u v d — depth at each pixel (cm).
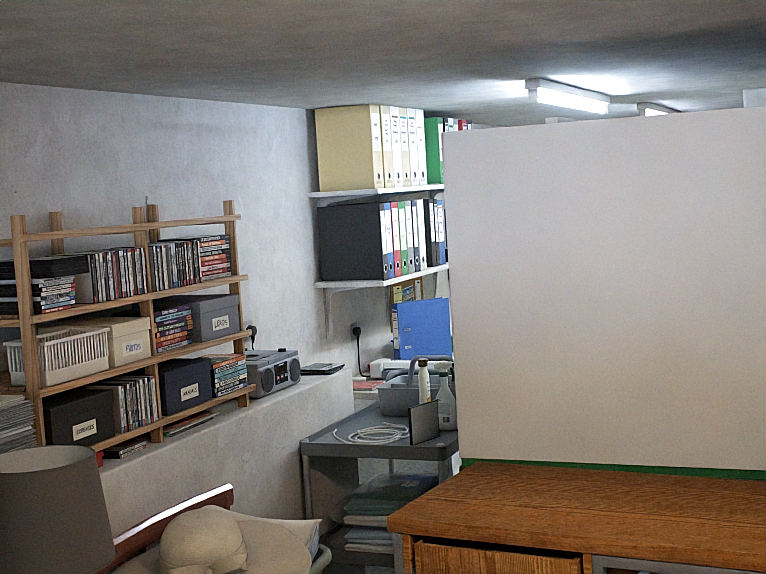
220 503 314.3
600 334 299.5
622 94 495.5
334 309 485.8
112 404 288.9
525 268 305.7
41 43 231.5
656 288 292.3
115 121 343.2
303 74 325.7
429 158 529.9
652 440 297.1
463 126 560.2
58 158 318.0
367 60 299.8
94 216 332.7
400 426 389.0
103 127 337.6
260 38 244.3
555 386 306.0
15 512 218.9
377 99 437.0
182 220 316.6
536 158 301.0
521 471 275.2
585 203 297.2
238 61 284.0
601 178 294.7
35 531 219.1
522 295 306.8
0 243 260.1
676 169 286.9
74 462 242.7
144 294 297.7
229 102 406.8
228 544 252.4
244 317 413.6
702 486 252.5
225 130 403.8
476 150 307.4
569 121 310.2
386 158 465.6
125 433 288.9
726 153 281.6
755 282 282.3
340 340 490.8
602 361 300.1
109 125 340.3
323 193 460.6
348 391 411.7
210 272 334.8
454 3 212.8
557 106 553.2
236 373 342.5
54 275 260.7
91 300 279.9
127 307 346.9
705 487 251.6
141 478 291.2
